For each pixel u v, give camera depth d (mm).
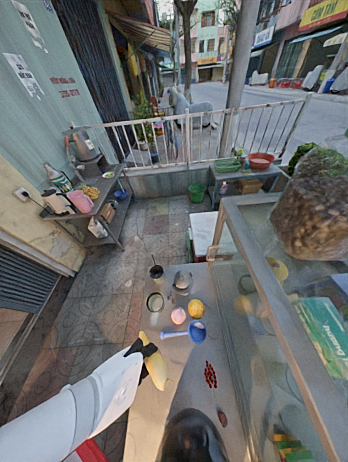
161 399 442
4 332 1327
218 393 439
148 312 607
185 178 2360
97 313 1359
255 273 242
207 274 698
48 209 1345
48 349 1208
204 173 2306
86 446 784
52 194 1175
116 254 1811
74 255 1651
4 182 1068
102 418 252
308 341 178
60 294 1520
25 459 169
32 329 1321
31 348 1224
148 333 557
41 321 1359
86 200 1248
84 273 1666
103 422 254
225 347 509
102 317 1331
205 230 1040
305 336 181
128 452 385
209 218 1124
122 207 2145
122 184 2395
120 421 918
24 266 1321
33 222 1240
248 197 387
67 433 202
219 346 512
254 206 2204
